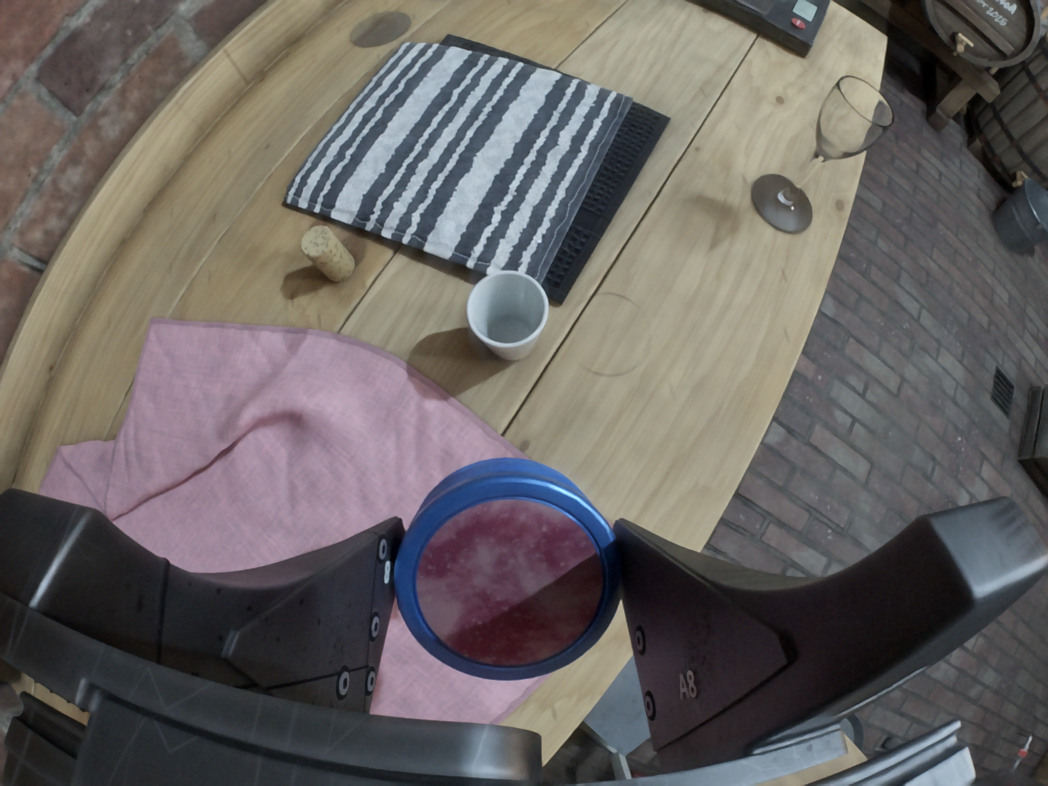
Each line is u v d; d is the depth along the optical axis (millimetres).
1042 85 717
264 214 331
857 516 1069
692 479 282
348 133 326
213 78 320
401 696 261
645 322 301
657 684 93
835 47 354
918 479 1073
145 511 289
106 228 309
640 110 327
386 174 316
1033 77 745
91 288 325
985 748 826
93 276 321
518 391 296
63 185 252
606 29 356
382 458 290
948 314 1161
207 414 294
